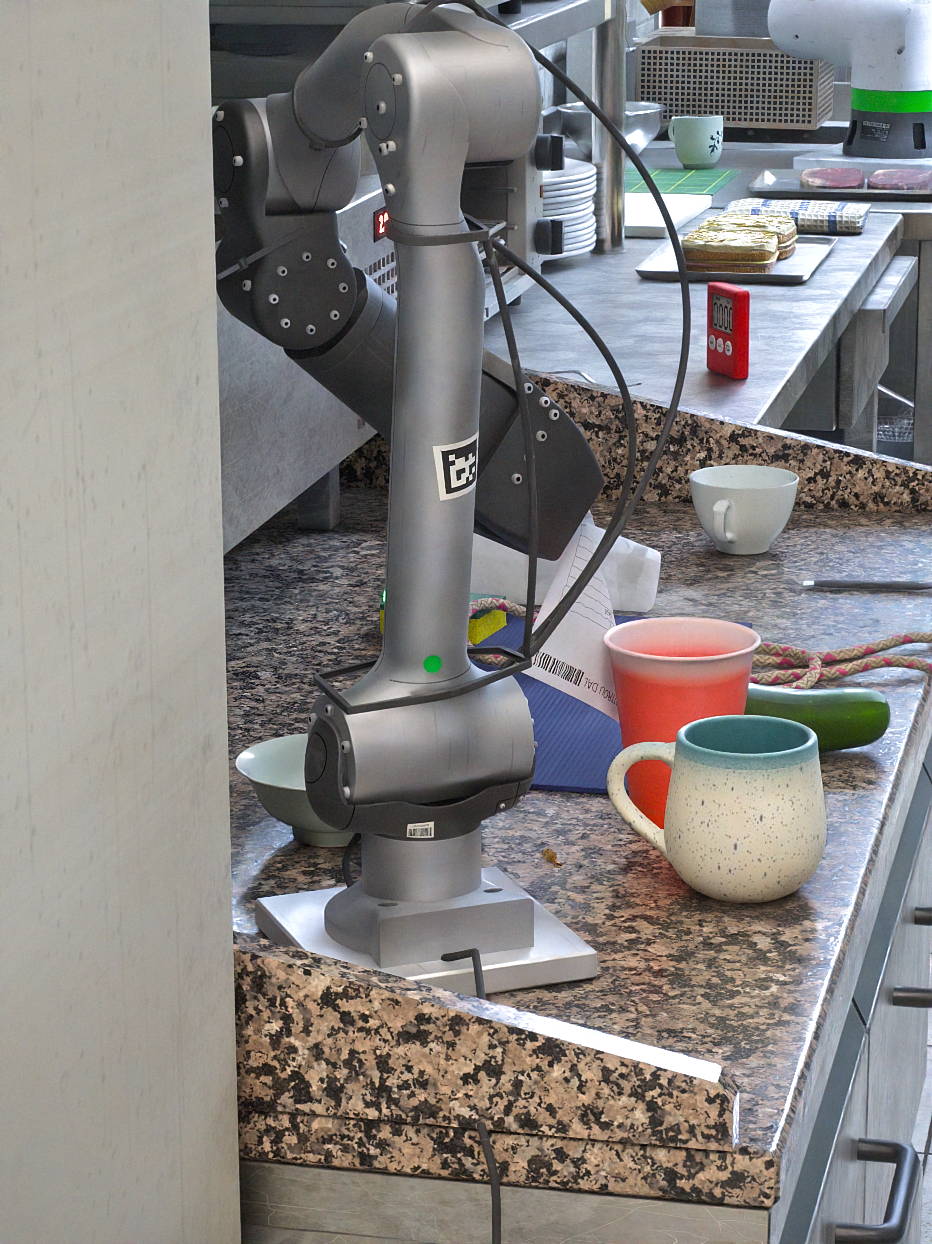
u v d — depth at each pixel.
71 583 1.246
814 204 4.076
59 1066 1.262
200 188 1.380
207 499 1.413
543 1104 1.504
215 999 1.466
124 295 1.289
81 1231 1.298
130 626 1.319
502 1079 1.506
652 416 2.779
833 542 2.647
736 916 1.791
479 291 1.605
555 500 1.896
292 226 1.766
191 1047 1.433
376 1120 1.530
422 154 1.553
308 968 1.515
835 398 3.717
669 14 12.412
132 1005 1.348
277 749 1.956
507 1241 1.531
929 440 4.253
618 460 2.796
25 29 1.166
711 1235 1.506
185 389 1.374
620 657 1.914
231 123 1.754
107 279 1.268
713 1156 1.493
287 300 1.773
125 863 1.329
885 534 2.673
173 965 1.401
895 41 4.511
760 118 4.914
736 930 1.770
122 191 1.280
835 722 2.063
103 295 1.264
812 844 1.799
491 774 1.698
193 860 1.421
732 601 2.463
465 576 1.662
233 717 2.171
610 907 1.807
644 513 2.753
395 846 1.693
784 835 1.785
